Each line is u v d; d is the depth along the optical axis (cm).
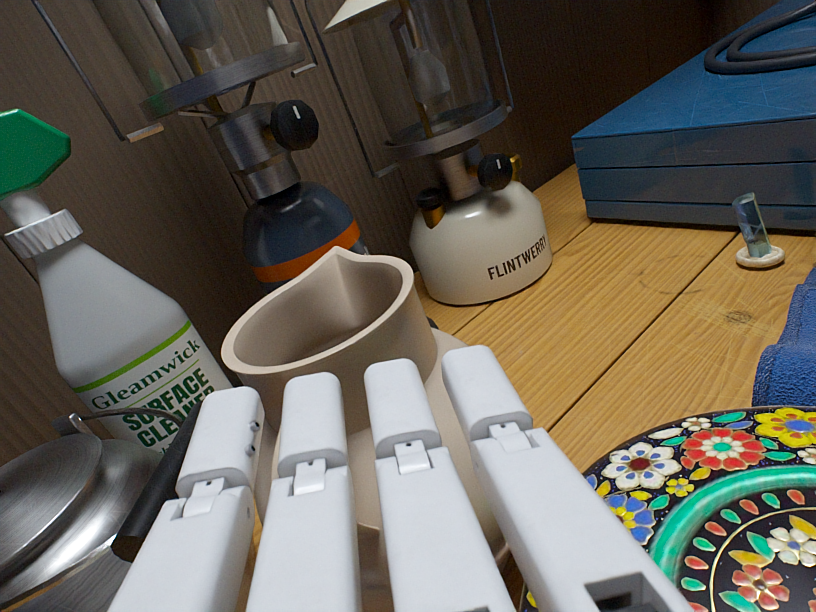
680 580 16.1
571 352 39.1
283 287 25.1
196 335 38.2
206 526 8.2
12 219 31.5
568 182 70.6
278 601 6.5
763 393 27.5
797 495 17.1
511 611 6.0
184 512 9.0
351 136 55.9
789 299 36.0
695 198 46.4
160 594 6.9
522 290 49.7
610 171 51.6
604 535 6.9
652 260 46.3
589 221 57.7
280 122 32.7
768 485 17.7
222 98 47.2
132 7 41.8
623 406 32.7
